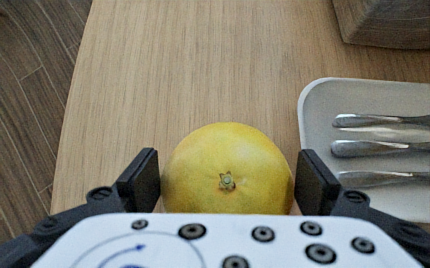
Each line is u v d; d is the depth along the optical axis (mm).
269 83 216
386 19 181
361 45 233
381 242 61
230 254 57
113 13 234
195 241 62
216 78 216
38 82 1196
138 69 216
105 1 239
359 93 200
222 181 119
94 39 225
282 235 65
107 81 212
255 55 224
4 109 1145
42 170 1062
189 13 236
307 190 121
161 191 141
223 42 227
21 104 1156
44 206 1015
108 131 198
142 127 200
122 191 105
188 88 212
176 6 239
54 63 1232
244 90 213
